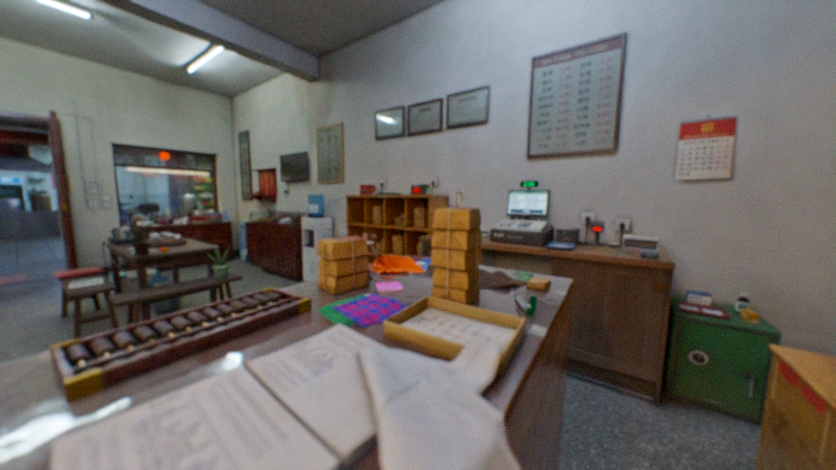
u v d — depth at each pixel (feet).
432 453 0.976
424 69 10.172
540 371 1.963
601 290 6.062
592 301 6.176
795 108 5.480
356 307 2.313
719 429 5.112
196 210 17.900
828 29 5.190
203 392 1.291
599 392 6.072
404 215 10.840
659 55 6.541
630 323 5.815
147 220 15.537
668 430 5.084
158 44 12.358
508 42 8.436
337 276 2.710
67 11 10.183
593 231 7.171
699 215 6.376
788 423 2.198
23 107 12.382
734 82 5.908
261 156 17.272
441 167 10.102
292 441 1.035
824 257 5.428
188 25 9.441
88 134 13.965
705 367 5.579
